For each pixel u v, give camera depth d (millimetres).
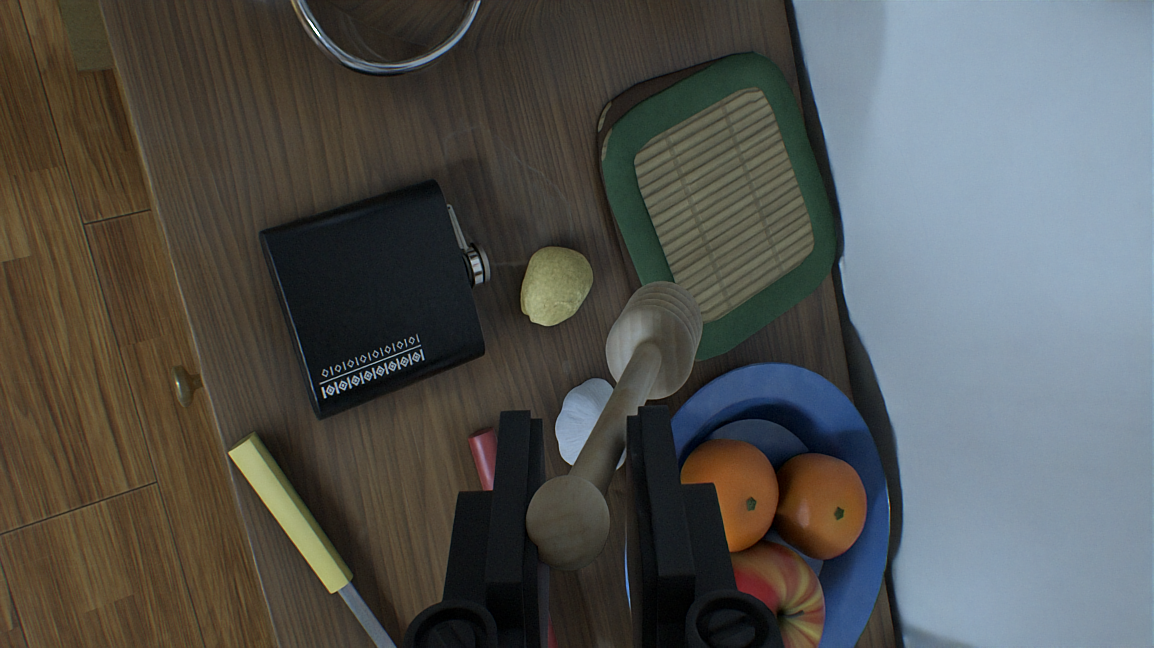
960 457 596
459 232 502
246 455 462
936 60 535
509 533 128
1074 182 477
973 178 533
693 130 576
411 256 483
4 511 1149
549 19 451
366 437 500
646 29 569
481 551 137
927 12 533
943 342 584
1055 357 513
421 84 508
